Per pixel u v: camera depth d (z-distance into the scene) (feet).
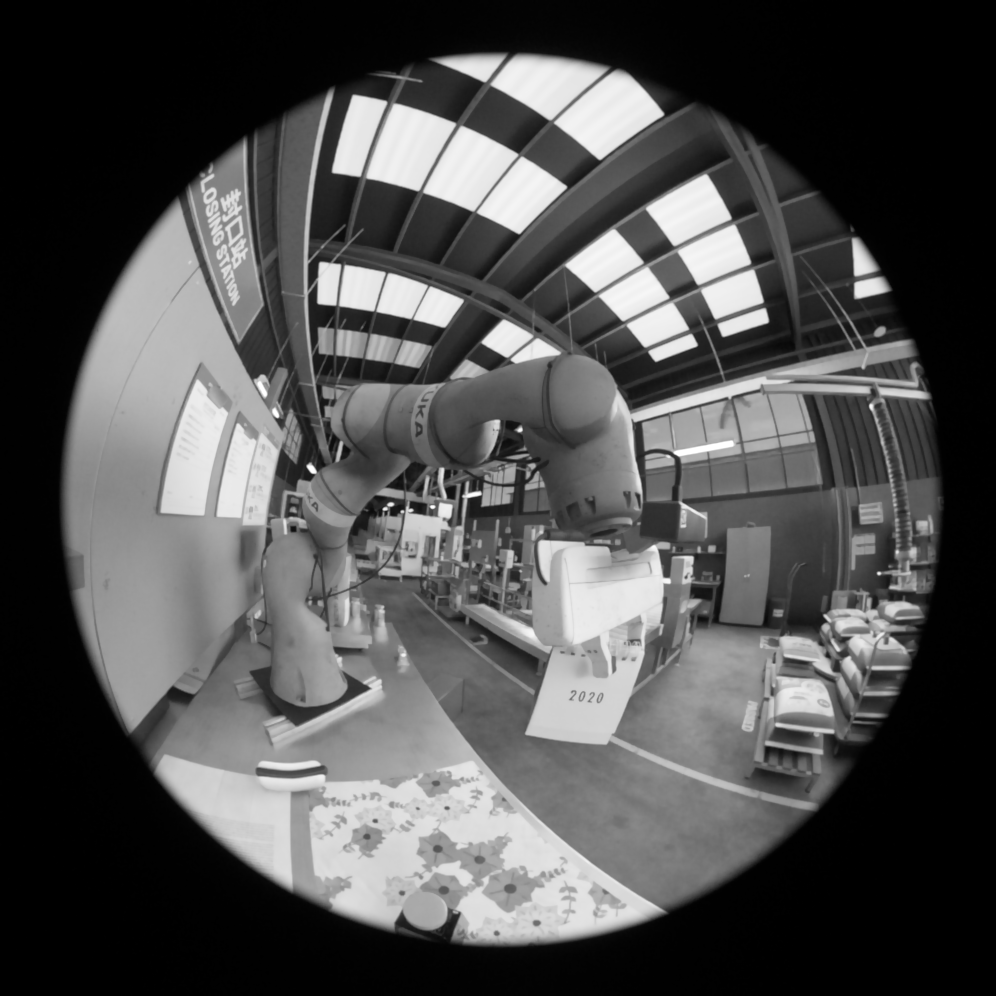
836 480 5.838
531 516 30.242
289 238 3.315
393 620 11.069
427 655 8.078
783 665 2.978
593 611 0.576
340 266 9.050
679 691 5.199
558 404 0.700
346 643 2.647
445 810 0.744
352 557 23.150
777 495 9.573
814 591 6.324
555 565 0.593
